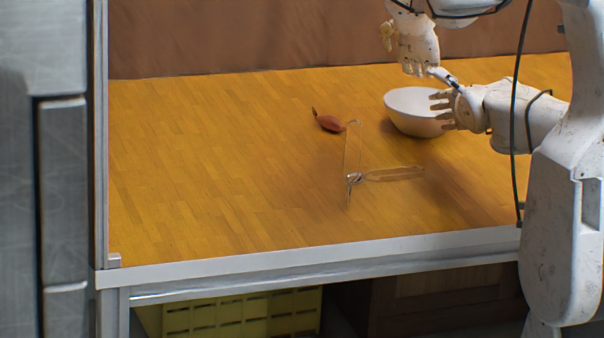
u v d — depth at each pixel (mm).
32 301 1121
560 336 1893
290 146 2441
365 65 2867
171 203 2193
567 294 1781
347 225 2161
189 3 2680
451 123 2380
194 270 2030
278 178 2310
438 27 2894
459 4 1644
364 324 3304
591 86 1758
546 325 1908
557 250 1794
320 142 2467
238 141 2446
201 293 2064
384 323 3295
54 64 1037
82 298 1140
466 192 2307
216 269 2043
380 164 2392
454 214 2224
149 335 3275
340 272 2141
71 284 1133
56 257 1113
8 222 1081
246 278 2093
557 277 1801
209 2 2687
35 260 1107
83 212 1105
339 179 2322
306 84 2738
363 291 3289
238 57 2767
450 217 2213
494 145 2120
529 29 2987
